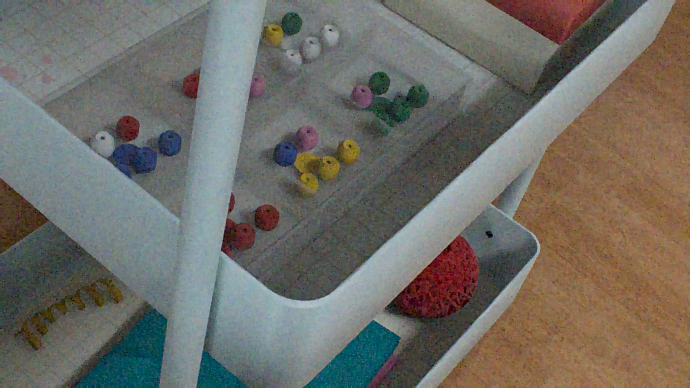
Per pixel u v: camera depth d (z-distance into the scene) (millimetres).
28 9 608
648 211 1189
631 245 1148
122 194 449
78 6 618
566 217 1156
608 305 1083
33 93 564
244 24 319
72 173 468
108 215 467
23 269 812
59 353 812
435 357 882
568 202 1173
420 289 859
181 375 466
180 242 404
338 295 426
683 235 1175
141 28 616
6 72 570
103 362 791
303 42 613
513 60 638
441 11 651
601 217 1167
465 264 869
